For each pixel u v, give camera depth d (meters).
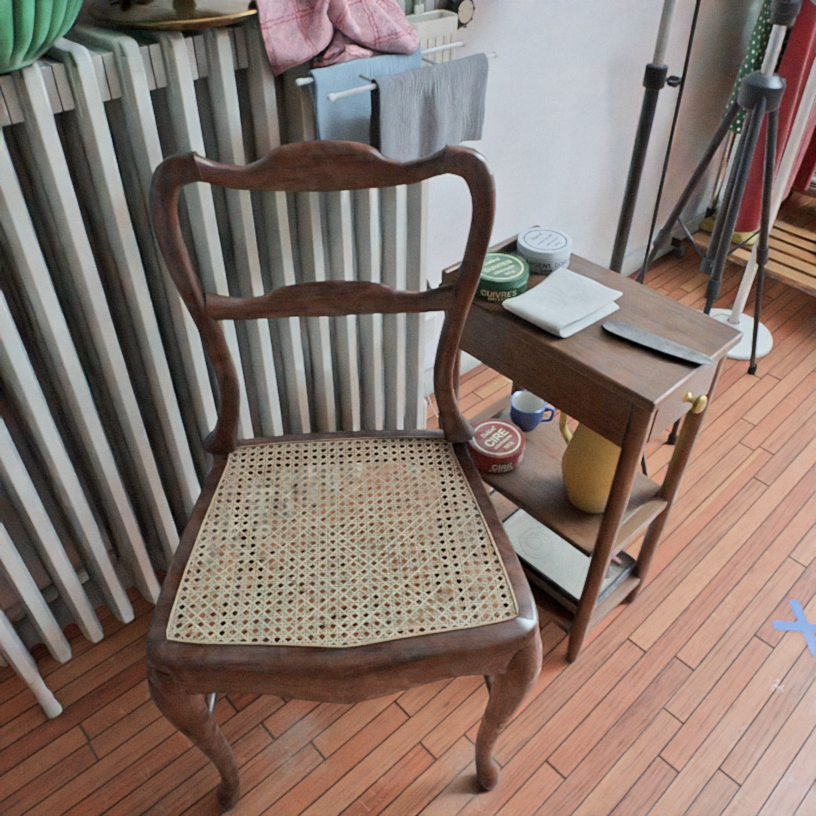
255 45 0.861
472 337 1.077
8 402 1.077
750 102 1.380
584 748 1.154
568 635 1.314
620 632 1.318
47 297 0.830
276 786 1.105
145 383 1.053
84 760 1.129
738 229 2.094
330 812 1.077
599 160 1.881
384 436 1.058
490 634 0.810
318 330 1.176
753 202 2.031
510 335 1.012
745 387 1.870
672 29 1.819
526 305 0.977
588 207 1.957
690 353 0.926
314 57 0.933
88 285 0.859
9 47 0.633
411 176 0.848
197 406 1.090
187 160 0.803
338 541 0.913
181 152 0.877
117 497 1.048
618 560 1.290
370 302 0.933
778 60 1.947
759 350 1.968
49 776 1.108
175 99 0.832
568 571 1.283
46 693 1.155
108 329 0.906
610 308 1.003
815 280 2.098
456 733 1.173
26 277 0.814
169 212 0.830
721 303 2.181
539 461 1.240
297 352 1.162
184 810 1.075
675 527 1.510
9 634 1.029
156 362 0.982
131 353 1.023
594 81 1.699
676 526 1.512
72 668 1.251
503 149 1.591
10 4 0.598
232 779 1.035
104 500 1.106
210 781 1.109
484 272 1.016
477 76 0.940
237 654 0.788
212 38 0.822
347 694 0.810
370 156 0.837
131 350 1.018
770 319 2.117
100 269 0.978
